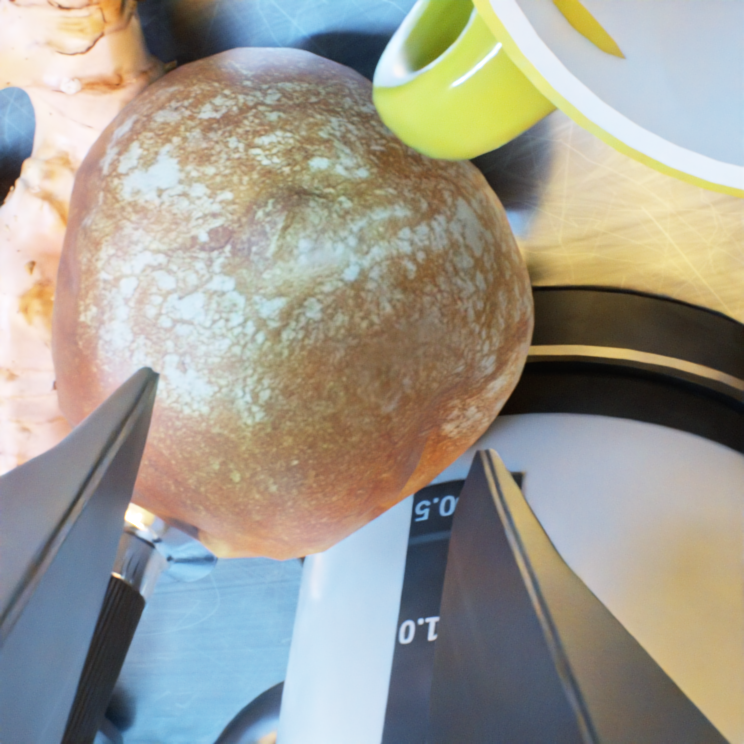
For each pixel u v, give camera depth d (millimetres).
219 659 434
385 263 155
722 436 217
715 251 217
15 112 232
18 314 191
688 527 199
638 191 211
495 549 117
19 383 193
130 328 156
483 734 106
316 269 151
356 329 154
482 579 119
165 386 157
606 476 207
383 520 225
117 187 157
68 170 190
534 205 220
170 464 163
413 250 158
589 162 208
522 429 221
